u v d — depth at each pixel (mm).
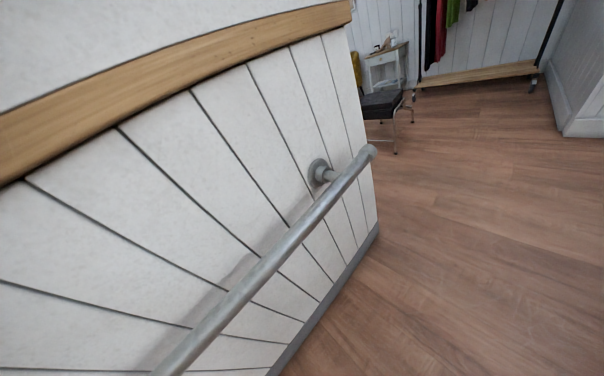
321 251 488
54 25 102
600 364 294
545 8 1027
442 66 1731
